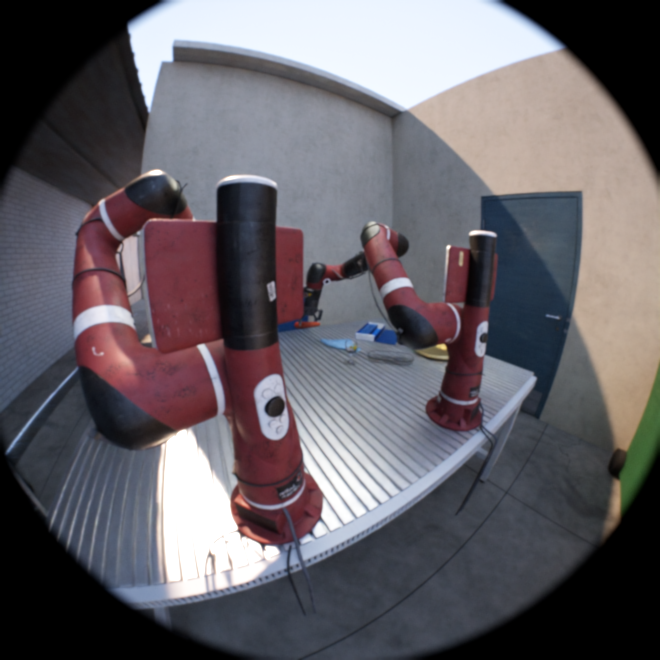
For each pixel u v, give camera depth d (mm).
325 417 733
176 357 283
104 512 275
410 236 2911
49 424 1160
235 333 281
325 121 2325
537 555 574
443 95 1974
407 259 3017
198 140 1746
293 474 346
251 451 323
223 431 627
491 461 1106
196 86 1537
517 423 1651
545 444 1327
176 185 401
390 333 1607
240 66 1637
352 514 403
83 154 1621
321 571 722
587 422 1224
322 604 563
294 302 400
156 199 367
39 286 1943
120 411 205
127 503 320
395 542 860
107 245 332
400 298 651
